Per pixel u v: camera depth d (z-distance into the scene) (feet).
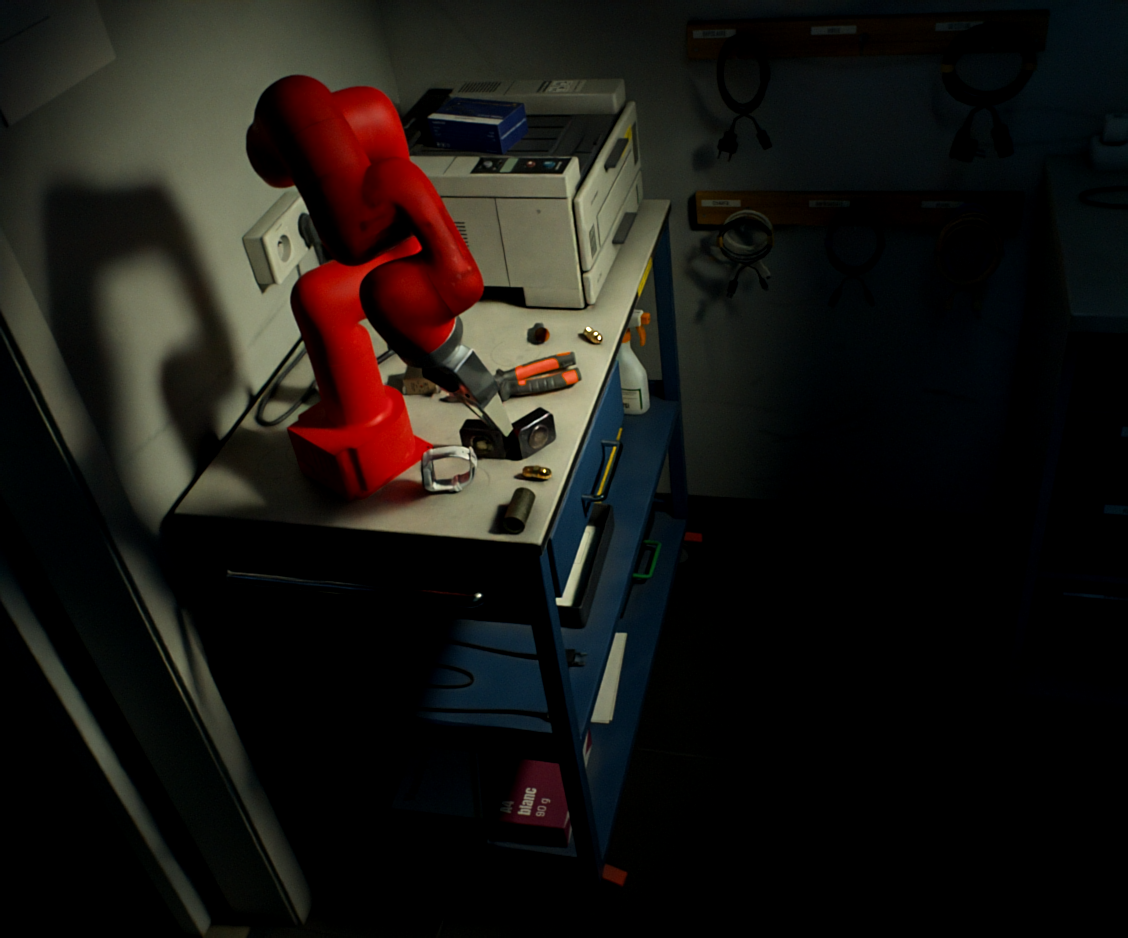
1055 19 5.922
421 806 6.258
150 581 4.870
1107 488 5.732
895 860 6.345
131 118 4.621
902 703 7.169
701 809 6.734
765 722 7.171
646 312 7.632
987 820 6.474
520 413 5.198
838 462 8.041
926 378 7.447
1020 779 6.655
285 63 5.748
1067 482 5.729
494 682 5.777
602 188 5.783
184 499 4.976
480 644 5.990
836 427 7.857
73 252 4.340
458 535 4.594
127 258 4.650
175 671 5.118
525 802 6.204
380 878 6.613
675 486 7.943
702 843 6.559
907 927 6.040
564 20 6.525
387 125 4.192
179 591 5.141
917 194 6.627
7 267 3.972
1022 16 5.882
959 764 6.779
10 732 7.800
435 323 3.821
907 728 7.018
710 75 6.528
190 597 5.227
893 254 6.955
